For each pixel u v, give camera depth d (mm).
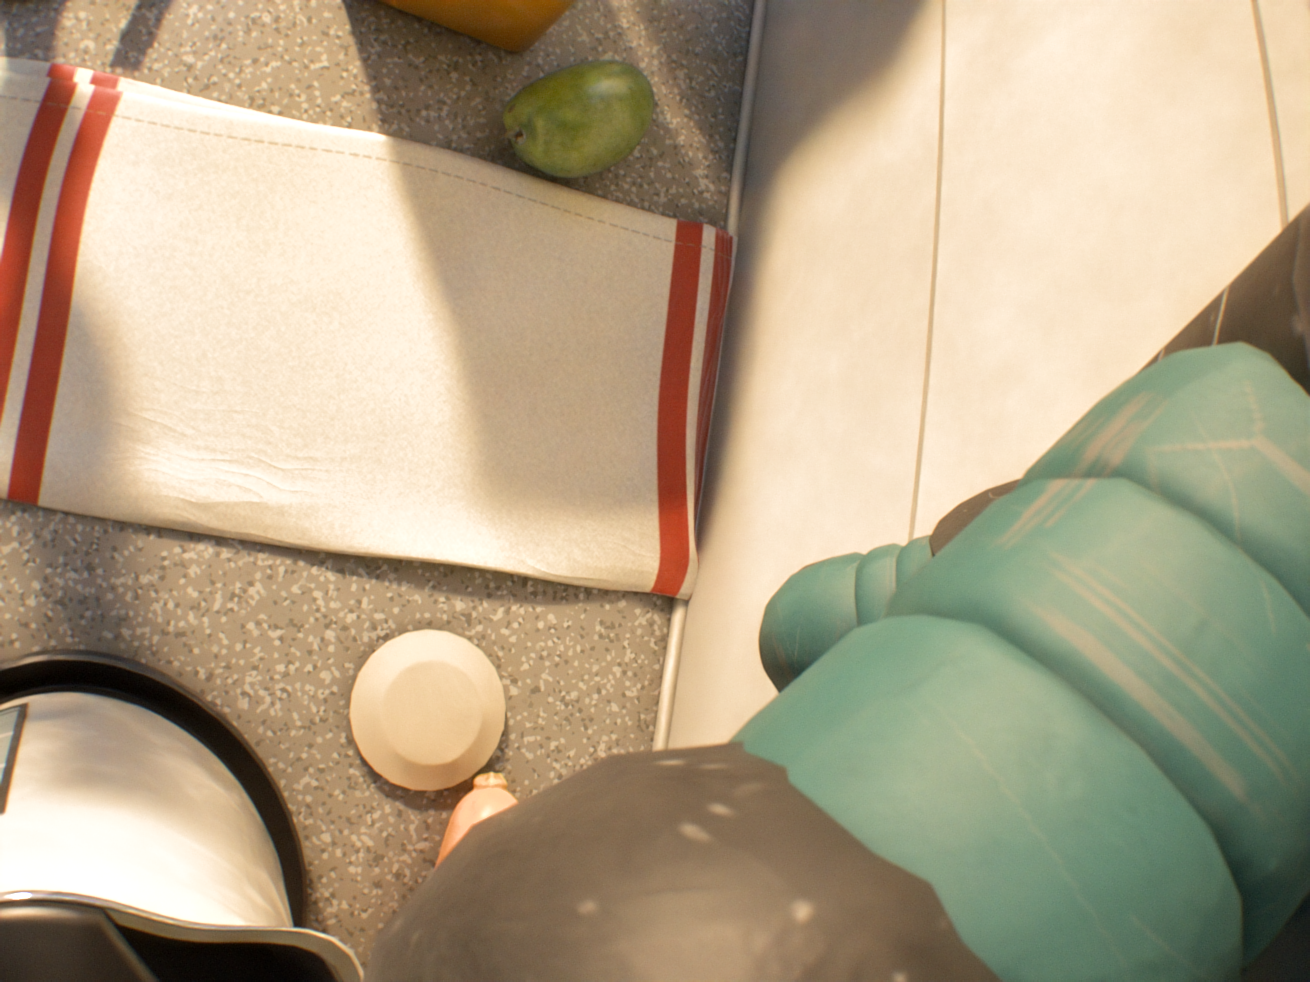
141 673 349
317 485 405
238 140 389
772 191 484
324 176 408
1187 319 268
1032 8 340
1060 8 327
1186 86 274
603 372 470
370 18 421
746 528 453
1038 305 323
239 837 275
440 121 437
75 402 357
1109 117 303
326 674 406
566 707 457
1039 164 330
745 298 488
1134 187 291
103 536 364
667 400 477
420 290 429
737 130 515
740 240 502
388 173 422
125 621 367
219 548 387
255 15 395
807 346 437
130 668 347
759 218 490
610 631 469
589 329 467
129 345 368
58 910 166
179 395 378
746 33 521
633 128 437
